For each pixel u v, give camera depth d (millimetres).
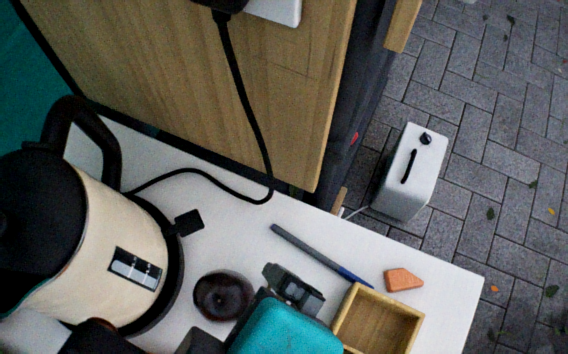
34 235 287
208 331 475
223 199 536
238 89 308
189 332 228
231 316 432
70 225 294
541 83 1544
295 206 535
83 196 306
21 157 313
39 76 687
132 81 448
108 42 388
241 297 435
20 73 641
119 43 381
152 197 534
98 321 166
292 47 286
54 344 460
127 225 377
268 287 489
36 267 282
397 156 1144
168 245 486
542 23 1670
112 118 978
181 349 218
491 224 1323
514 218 1331
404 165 1135
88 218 307
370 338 470
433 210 1342
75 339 153
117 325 429
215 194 538
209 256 508
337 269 497
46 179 305
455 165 1398
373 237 522
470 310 489
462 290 498
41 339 461
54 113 343
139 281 401
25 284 392
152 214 508
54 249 286
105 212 338
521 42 1620
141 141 564
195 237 517
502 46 1605
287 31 272
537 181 1389
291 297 254
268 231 522
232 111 412
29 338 460
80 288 322
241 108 399
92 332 158
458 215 1331
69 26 390
